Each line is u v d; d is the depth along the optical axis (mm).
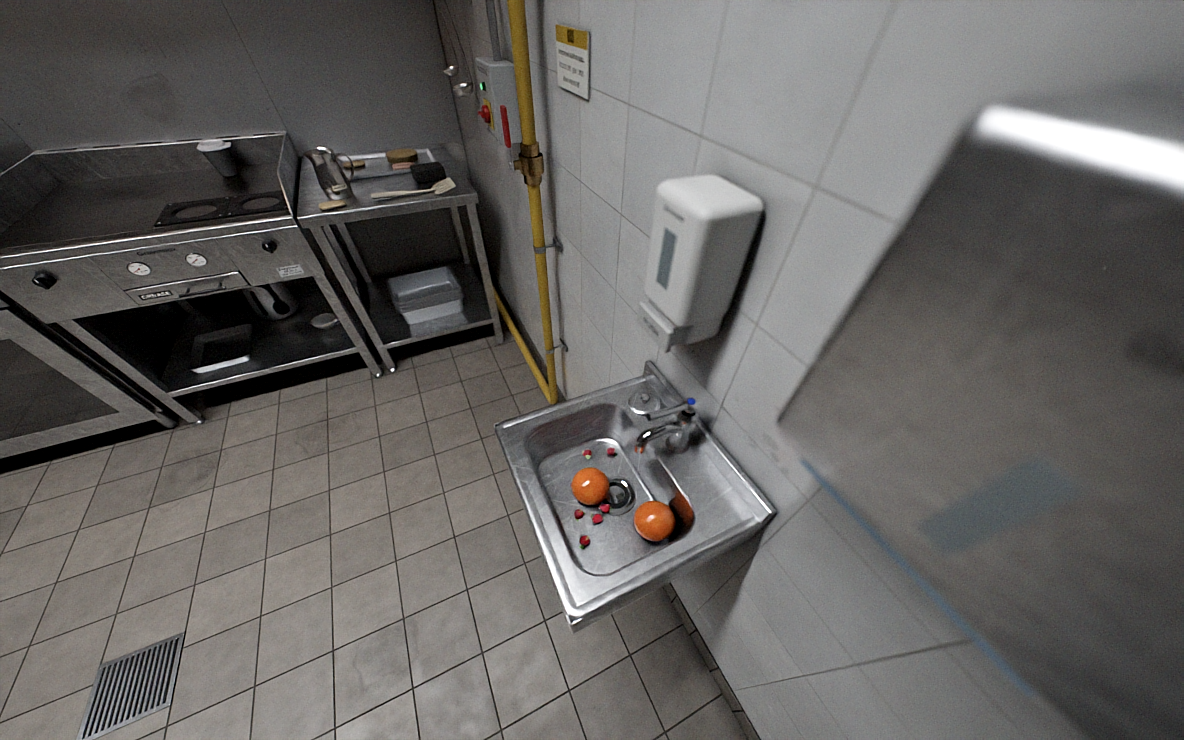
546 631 1263
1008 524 230
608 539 764
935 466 258
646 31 566
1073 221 171
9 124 1422
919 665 490
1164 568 180
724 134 499
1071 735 361
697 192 469
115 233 1269
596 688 1166
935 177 211
